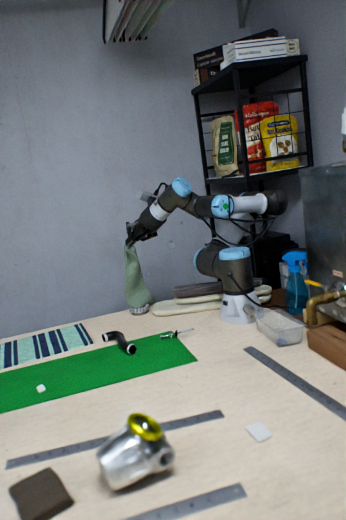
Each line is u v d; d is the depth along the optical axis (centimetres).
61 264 180.6
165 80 179.6
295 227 181.9
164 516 59.2
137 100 178.0
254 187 197.2
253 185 196.9
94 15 168.8
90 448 77.0
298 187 173.9
